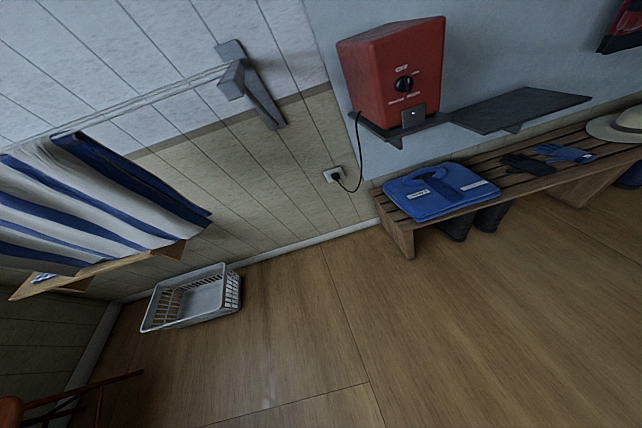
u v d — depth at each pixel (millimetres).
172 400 1003
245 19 524
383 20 577
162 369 1121
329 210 1201
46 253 470
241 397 936
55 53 501
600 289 865
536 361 770
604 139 920
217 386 993
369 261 1242
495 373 776
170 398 1011
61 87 550
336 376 898
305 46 592
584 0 643
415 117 549
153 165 769
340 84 681
